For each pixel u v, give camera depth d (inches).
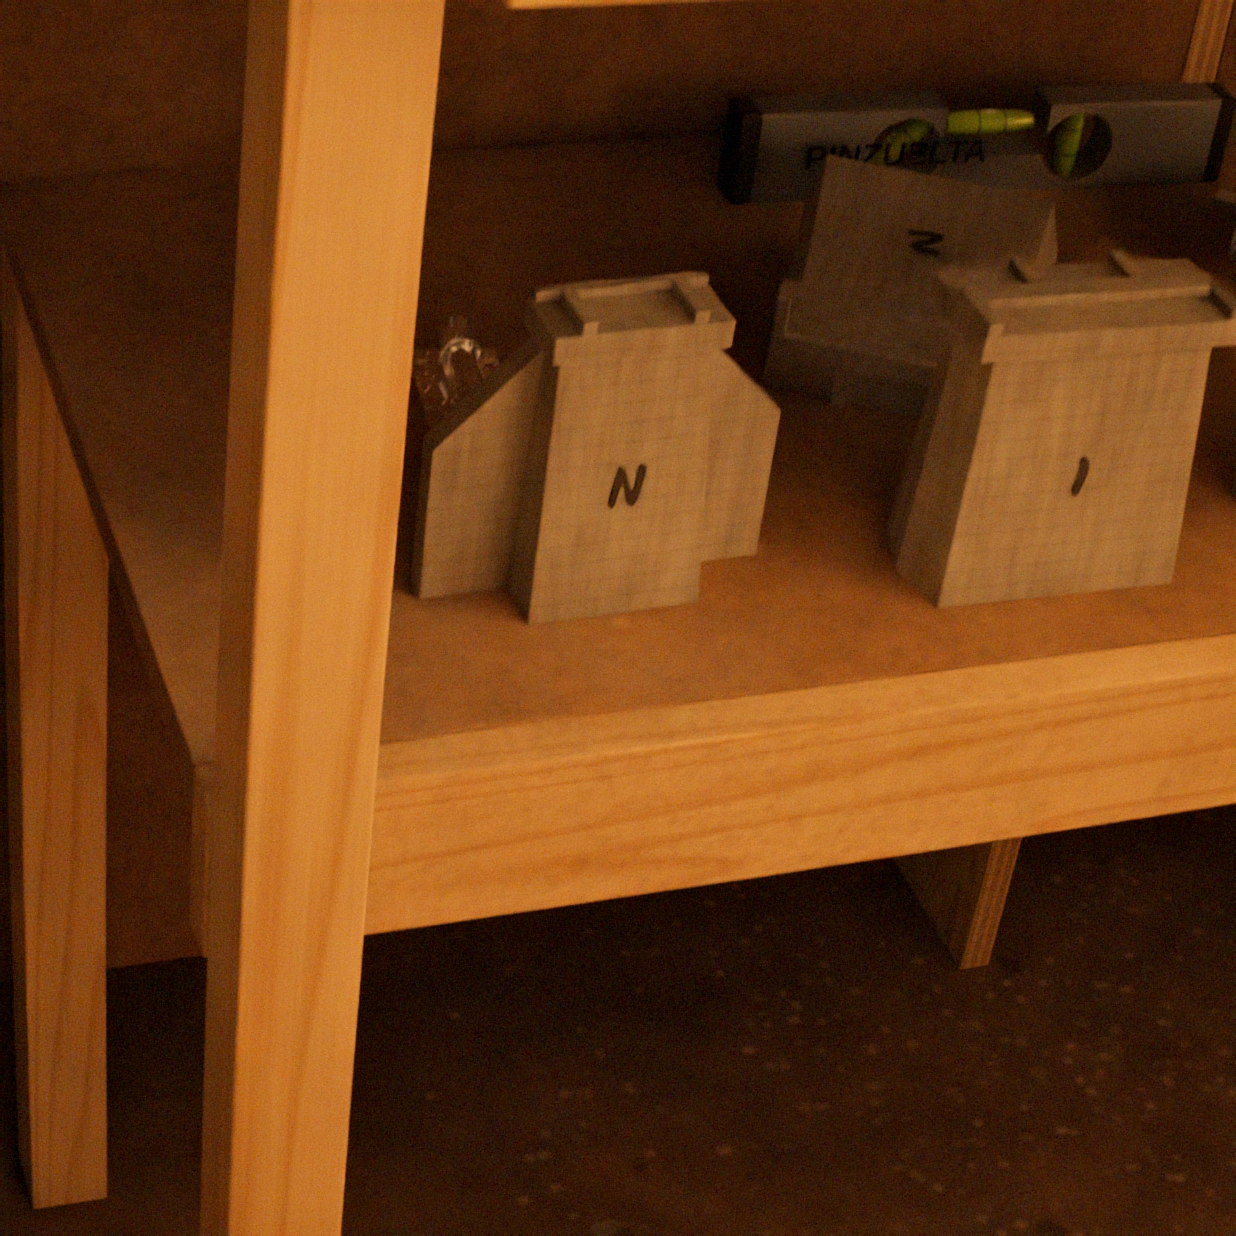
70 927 52.21
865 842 38.18
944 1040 63.35
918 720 37.10
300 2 26.37
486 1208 57.98
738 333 43.95
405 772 34.90
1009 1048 63.37
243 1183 35.96
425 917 36.34
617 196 46.98
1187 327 37.29
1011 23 49.95
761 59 48.75
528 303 35.82
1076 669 38.11
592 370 35.78
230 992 34.27
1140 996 65.17
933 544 38.62
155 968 62.32
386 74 27.14
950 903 65.31
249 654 31.00
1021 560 38.83
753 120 46.26
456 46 46.68
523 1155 59.26
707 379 36.49
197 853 34.96
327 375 29.01
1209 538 40.98
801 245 43.66
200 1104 59.31
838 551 39.64
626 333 35.46
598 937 64.76
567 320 35.51
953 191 44.57
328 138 27.35
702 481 37.30
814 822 37.62
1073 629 38.82
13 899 52.87
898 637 38.22
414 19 26.87
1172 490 39.01
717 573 38.90
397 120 27.48
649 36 47.76
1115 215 48.53
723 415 37.64
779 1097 61.41
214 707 35.45
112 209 44.87
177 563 37.71
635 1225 58.07
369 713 31.92
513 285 44.33
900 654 37.93
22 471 45.93
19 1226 56.09
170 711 35.55
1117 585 39.63
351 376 29.12
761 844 37.54
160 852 55.18
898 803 37.93
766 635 37.92
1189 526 41.16
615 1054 61.89
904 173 44.81
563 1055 61.69
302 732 31.77
